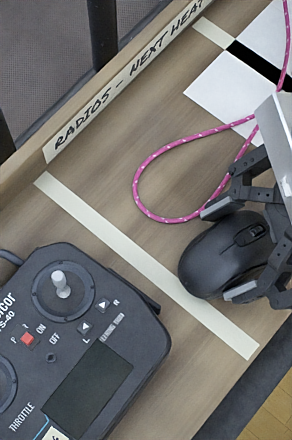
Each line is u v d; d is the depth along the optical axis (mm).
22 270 564
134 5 918
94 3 614
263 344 586
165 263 613
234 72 689
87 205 633
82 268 562
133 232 624
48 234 623
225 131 664
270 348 1538
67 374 532
